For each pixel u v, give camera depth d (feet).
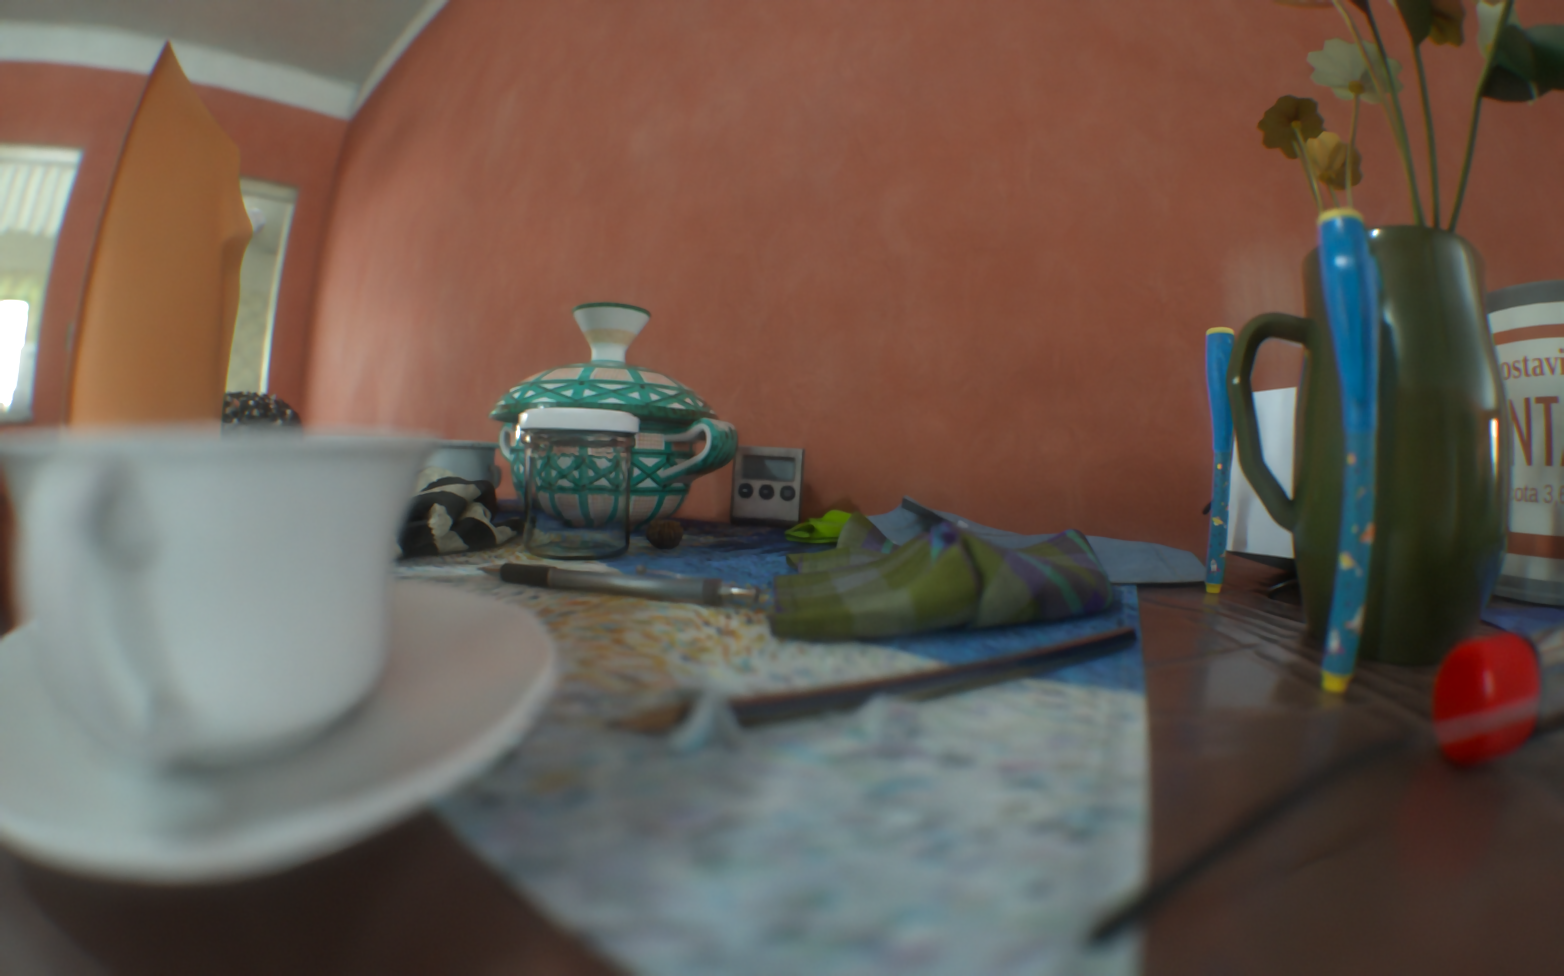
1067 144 1.558
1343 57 0.461
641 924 0.200
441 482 1.252
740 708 0.403
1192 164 1.352
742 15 2.245
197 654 0.172
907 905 0.220
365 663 0.281
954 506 1.800
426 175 4.136
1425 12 0.211
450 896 0.193
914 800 0.315
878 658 0.589
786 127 2.117
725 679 0.514
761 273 2.182
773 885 0.235
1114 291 1.519
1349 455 0.396
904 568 0.801
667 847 0.260
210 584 0.176
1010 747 0.378
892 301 1.901
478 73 3.760
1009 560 0.662
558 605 0.735
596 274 2.714
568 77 2.976
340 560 0.250
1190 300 1.399
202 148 0.415
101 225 0.253
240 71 4.648
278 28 4.441
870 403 1.950
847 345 1.992
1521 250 0.710
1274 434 0.886
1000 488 1.722
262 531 0.195
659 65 2.529
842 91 1.980
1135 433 1.504
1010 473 1.705
